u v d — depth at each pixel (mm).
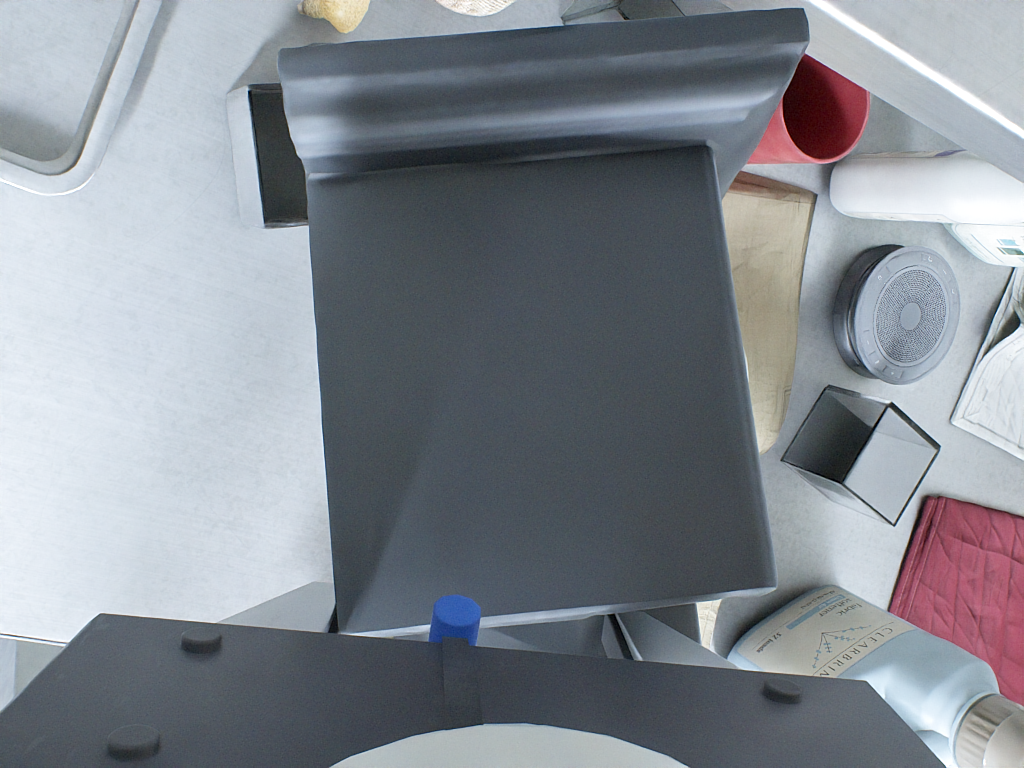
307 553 701
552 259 214
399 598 199
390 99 200
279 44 634
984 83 279
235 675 146
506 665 162
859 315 840
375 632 198
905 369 871
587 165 219
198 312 641
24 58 572
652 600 201
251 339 658
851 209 822
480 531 202
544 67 201
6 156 576
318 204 215
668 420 208
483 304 212
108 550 643
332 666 153
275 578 694
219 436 661
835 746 148
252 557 685
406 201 216
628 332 211
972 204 724
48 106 582
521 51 200
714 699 159
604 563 202
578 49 201
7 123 574
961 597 1001
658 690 160
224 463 665
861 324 842
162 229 623
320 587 224
